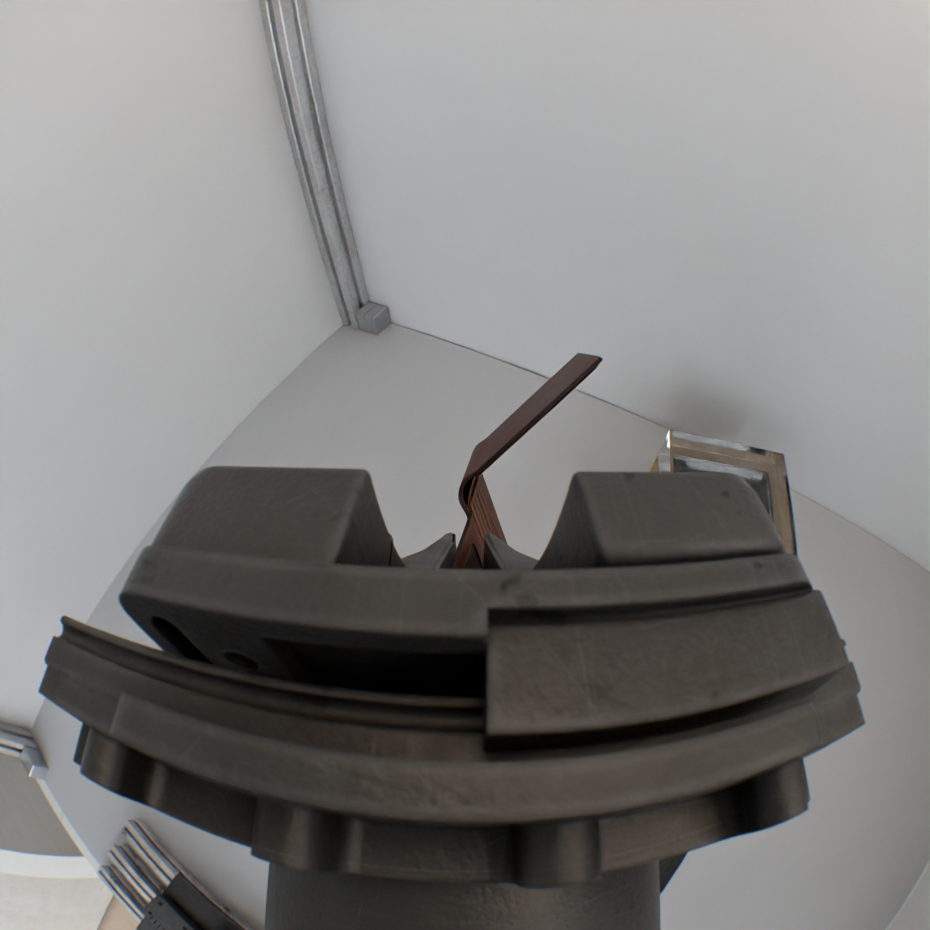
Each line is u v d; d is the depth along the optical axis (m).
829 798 0.233
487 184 0.407
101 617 0.419
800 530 0.433
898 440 0.306
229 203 0.409
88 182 0.235
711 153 0.256
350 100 0.380
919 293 0.198
